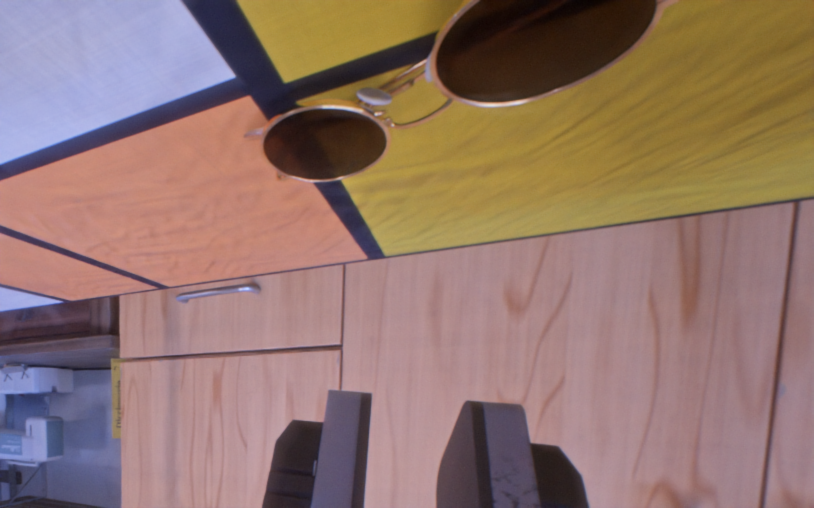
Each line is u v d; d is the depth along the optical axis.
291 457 0.079
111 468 1.717
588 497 0.563
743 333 0.486
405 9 0.154
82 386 1.763
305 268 0.466
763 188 0.290
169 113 0.210
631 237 0.525
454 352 0.626
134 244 0.390
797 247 0.462
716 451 0.503
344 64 0.179
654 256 0.516
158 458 0.903
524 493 0.063
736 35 0.166
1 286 0.533
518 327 0.587
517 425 0.070
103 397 1.711
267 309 0.762
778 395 0.476
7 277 0.494
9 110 0.207
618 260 0.532
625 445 0.542
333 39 0.167
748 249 0.479
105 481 1.738
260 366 0.776
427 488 0.656
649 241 0.518
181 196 0.297
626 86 0.193
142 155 0.246
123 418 0.943
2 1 0.150
